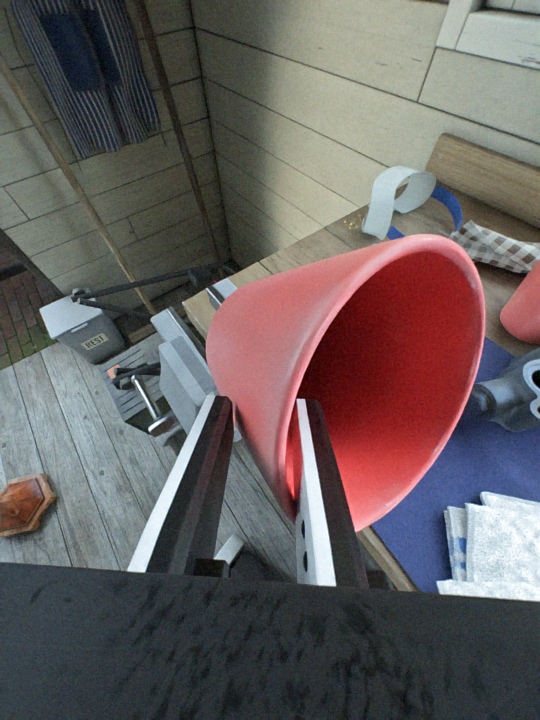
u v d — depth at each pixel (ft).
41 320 5.246
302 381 0.598
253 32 2.497
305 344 0.205
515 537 0.784
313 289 0.237
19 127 2.829
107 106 2.944
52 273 3.967
